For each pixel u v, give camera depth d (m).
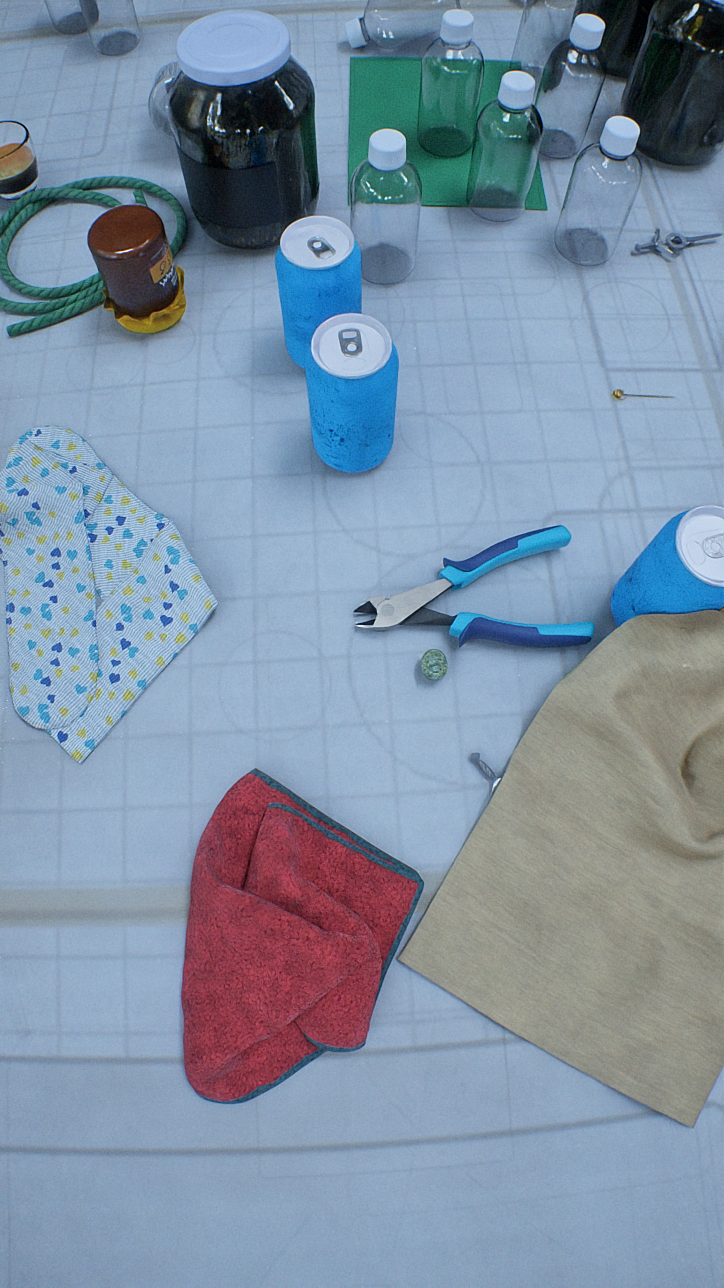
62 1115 0.435
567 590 0.551
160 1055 0.449
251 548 0.561
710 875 0.472
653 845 0.486
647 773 0.471
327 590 0.550
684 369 0.618
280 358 0.617
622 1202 0.419
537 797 0.494
